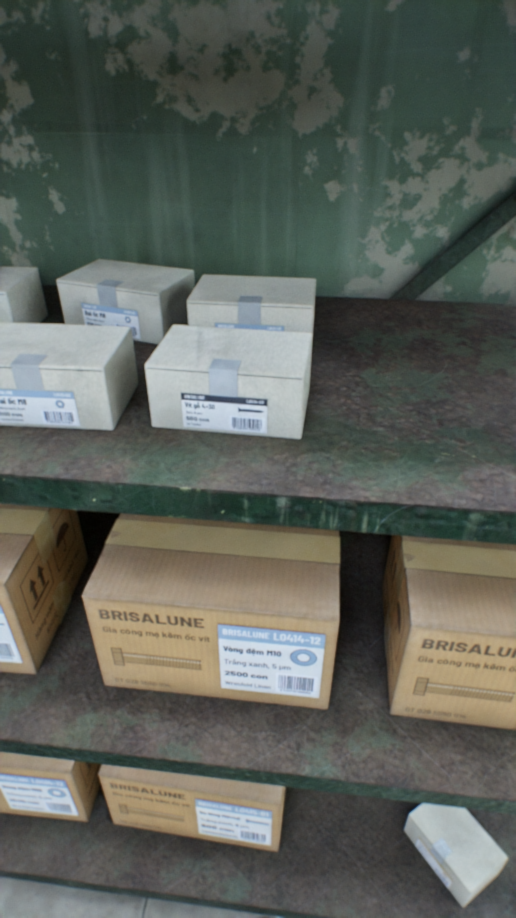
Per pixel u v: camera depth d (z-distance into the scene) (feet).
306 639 2.164
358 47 2.140
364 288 2.649
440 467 1.522
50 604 2.662
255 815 3.016
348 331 2.283
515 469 1.516
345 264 2.597
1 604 2.293
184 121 2.345
